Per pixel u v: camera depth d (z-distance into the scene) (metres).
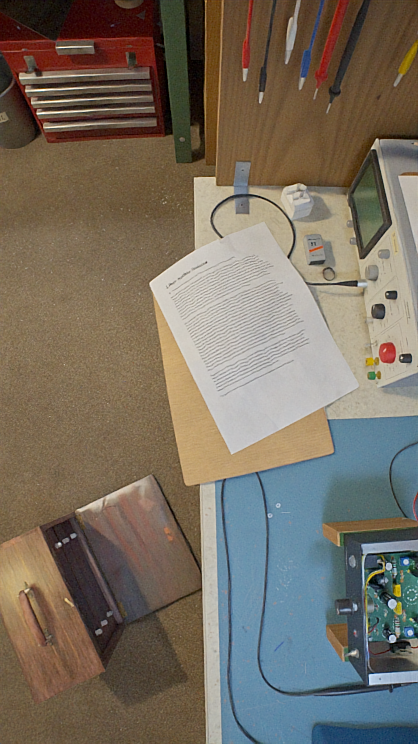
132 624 1.222
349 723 0.479
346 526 0.494
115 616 1.193
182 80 1.168
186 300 0.592
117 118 1.468
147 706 1.172
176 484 1.313
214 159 1.517
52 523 1.074
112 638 1.084
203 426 0.552
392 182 0.480
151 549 1.254
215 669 0.493
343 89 0.445
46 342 1.404
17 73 1.250
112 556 1.248
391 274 0.491
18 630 0.937
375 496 0.538
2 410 1.354
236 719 0.476
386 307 0.513
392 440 0.553
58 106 1.365
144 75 1.260
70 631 0.939
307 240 0.595
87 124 1.462
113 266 1.462
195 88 1.637
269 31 0.347
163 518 1.274
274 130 0.512
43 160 1.557
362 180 0.549
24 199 1.520
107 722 1.161
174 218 1.504
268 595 0.511
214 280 0.588
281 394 0.559
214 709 0.483
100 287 1.446
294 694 0.482
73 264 1.463
